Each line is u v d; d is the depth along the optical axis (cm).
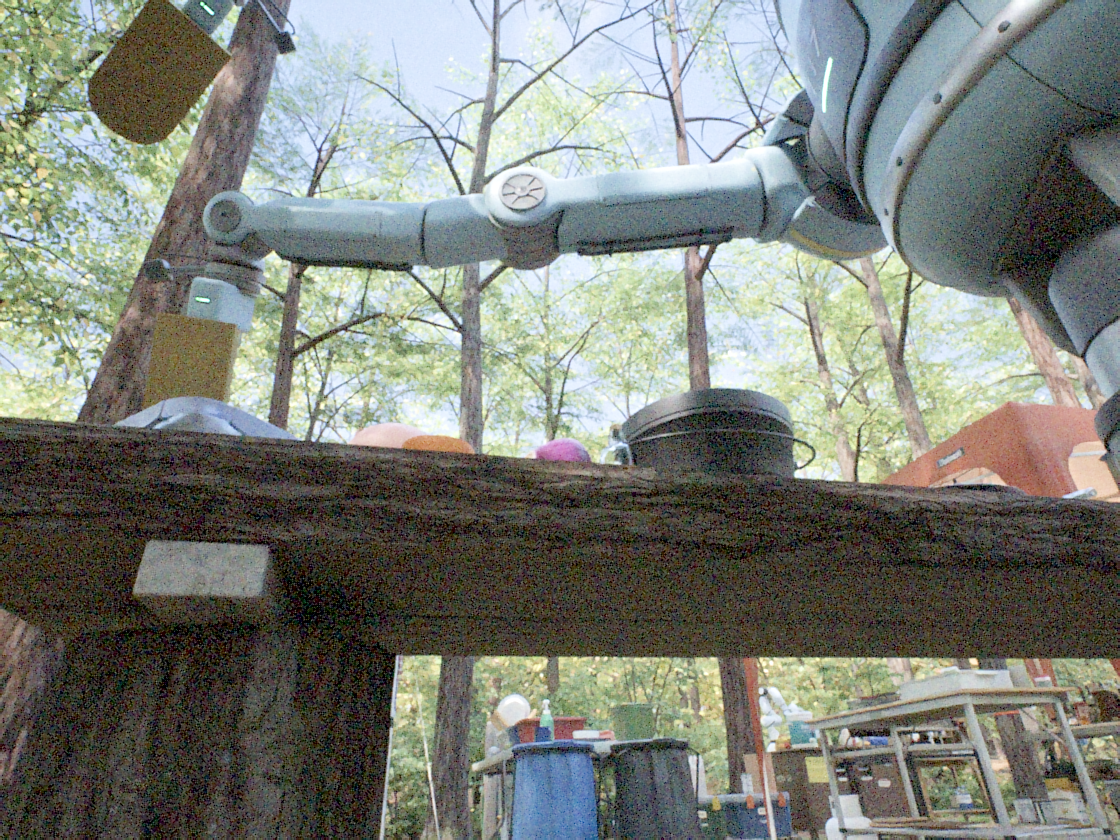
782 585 69.8
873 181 53.0
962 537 66.5
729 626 86.3
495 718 454.7
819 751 670.9
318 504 52.2
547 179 78.9
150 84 80.3
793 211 78.4
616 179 78.6
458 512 54.8
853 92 52.2
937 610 83.0
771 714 773.1
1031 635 100.5
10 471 47.5
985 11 41.1
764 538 61.7
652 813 267.2
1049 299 48.0
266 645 55.6
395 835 954.3
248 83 629.7
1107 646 112.3
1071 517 70.4
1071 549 70.0
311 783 53.3
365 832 59.1
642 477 59.4
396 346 1575.4
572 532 57.4
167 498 49.8
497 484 56.0
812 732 672.9
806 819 642.1
